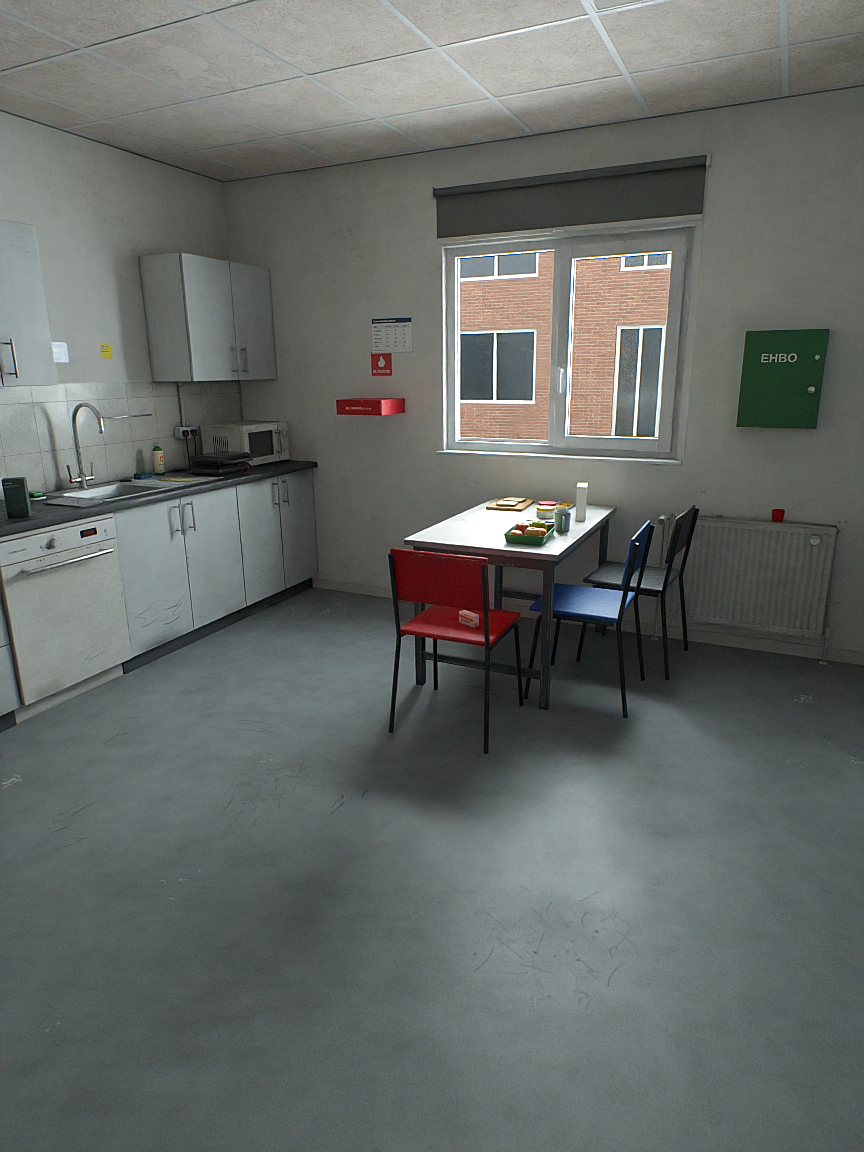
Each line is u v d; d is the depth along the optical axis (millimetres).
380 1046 1669
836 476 3595
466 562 2771
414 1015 1748
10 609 3039
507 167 3904
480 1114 1515
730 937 1976
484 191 3971
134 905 2117
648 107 3397
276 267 4677
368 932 2007
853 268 3352
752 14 2505
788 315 3511
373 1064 1626
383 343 4479
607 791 2660
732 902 2105
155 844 2389
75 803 2620
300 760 2893
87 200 3822
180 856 2329
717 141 3458
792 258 3446
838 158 3274
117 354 4097
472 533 3458
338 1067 1620
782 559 3712
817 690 3465
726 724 3147
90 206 3842
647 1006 1766
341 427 4767
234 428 4539
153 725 3191
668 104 3361
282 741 3042
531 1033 1698
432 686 3552
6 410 3540
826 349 3352
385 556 4871
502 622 3093
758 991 1805
